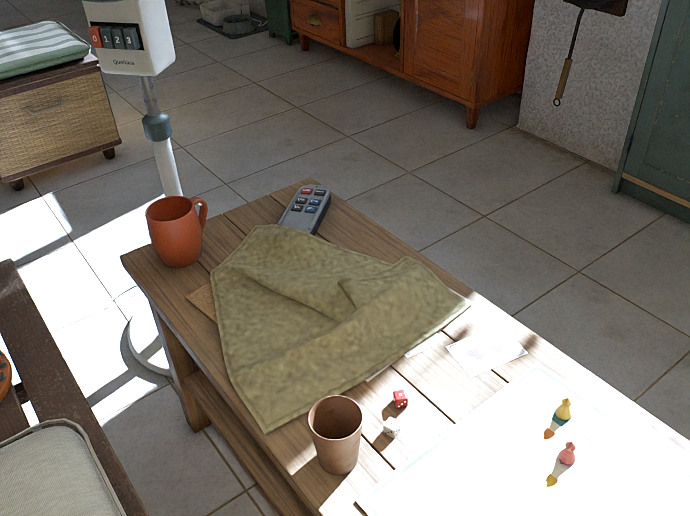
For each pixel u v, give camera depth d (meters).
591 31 1.855
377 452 0.711
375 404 0.761
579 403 0.747
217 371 0.811
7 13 3.631
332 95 2.524
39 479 0.653
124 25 0.999
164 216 0.993
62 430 0.723
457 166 2.041
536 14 1.986
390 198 1.904
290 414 0.742
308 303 0.885
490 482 0.669
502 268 1.623
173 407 1.301
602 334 1.424
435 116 2.337
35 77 1.852
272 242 0.993
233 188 1.980
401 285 0.874
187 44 3.072
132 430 1.258
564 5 1.892
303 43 2.901
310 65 2.789
